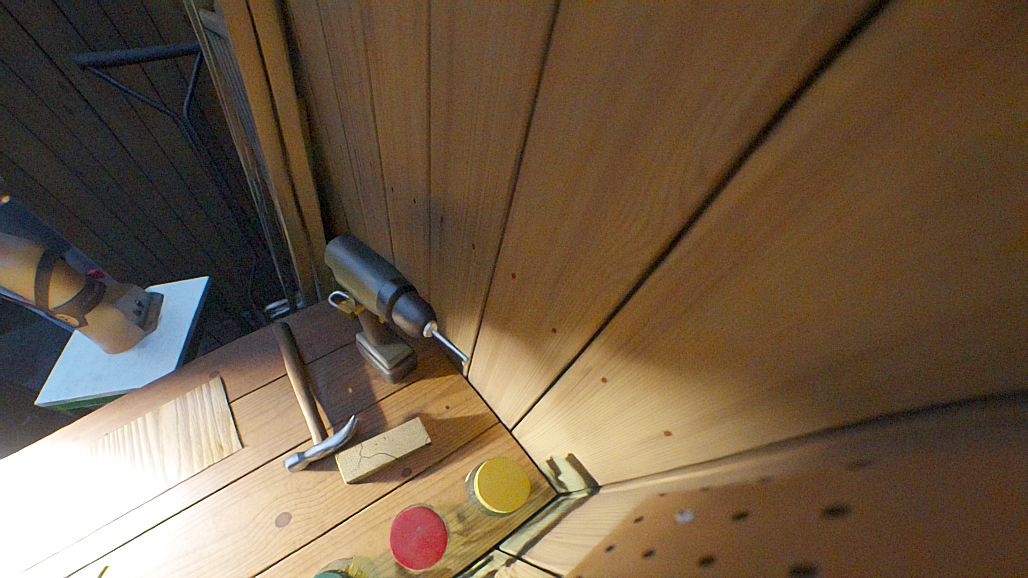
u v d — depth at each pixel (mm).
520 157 173
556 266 194
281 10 313
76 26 641
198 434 404
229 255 1360
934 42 58
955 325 69
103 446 391
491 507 266
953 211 63
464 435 412
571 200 158
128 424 409
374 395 440
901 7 59
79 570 315
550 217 177
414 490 375
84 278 456
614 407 215
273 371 459
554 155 151
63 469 372
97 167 838
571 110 129
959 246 64
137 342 560
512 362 315
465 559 337
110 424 410
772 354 111
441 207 274
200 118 900
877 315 79
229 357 472
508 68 141
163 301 622
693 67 86
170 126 870
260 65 332
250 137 620
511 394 356
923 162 63
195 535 341
